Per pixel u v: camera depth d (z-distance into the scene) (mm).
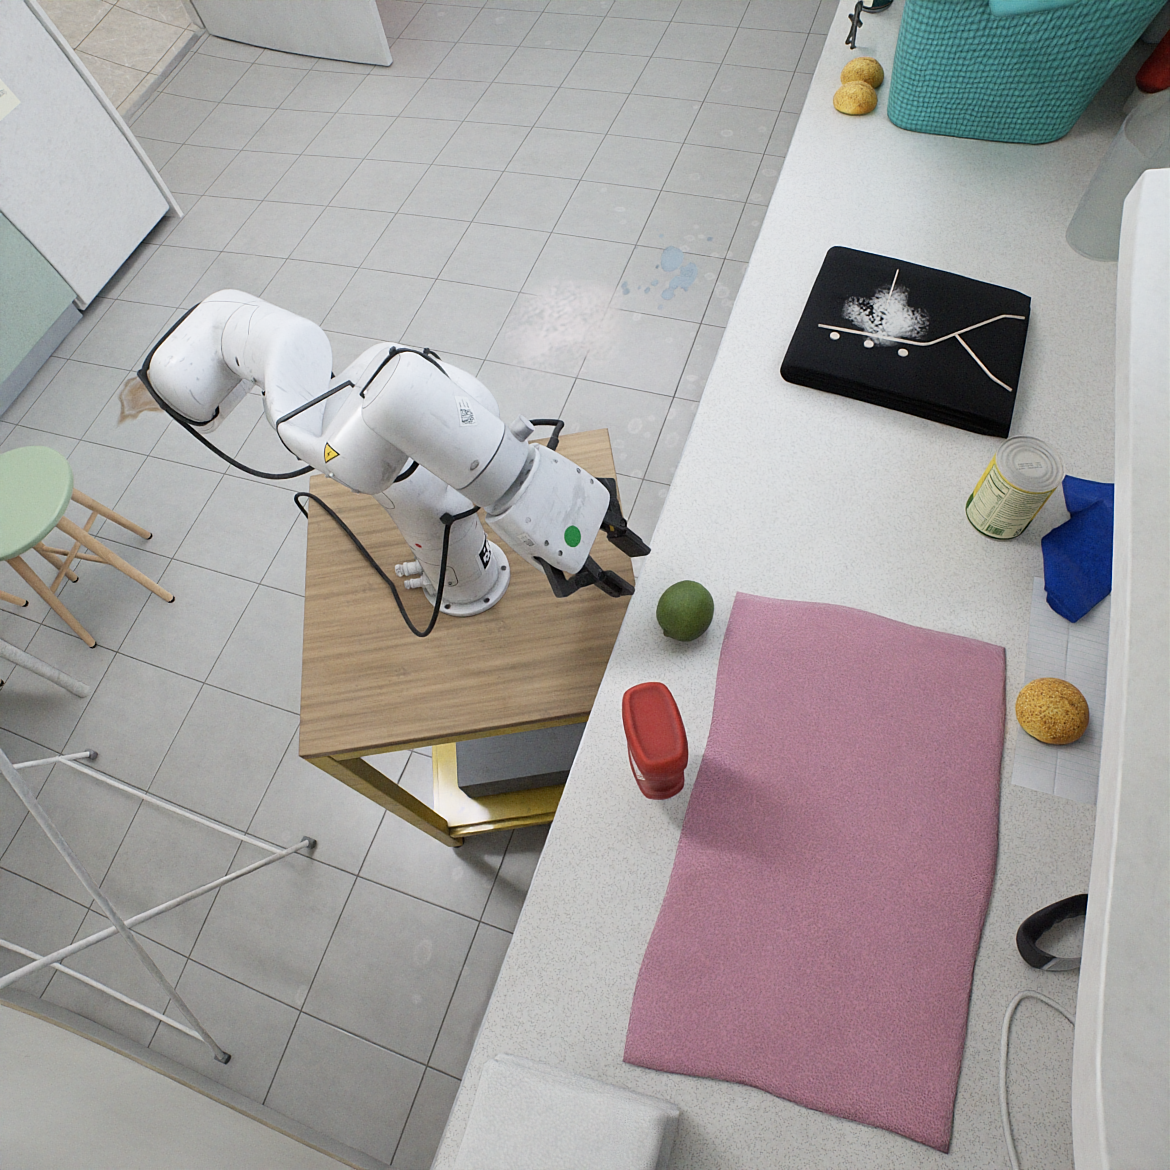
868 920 708
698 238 2439
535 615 1025
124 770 1812
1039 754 762
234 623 1964
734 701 809
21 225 2263
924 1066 648
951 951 687
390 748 992
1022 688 794
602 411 2162
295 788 1758
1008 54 1077
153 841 1730
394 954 1583
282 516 2099
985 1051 652
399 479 754
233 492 2151
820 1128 639
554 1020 697
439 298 2419
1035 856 721
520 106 2872
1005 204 1120
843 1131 636
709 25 3038
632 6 3156
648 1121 580
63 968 1517
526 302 2376
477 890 1626
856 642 827
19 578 2096
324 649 1030
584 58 2997
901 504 902
